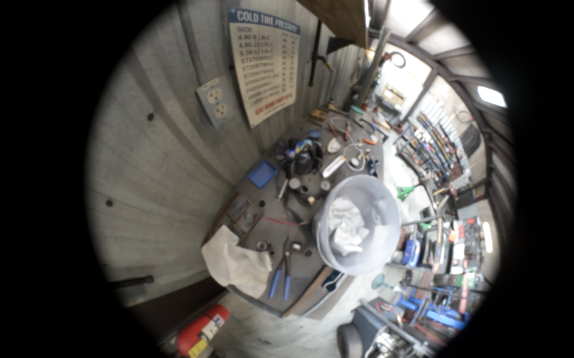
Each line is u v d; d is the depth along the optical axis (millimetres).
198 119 133
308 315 144
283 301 177
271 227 299
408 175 1632
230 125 244
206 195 267
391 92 1654
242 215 301
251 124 293
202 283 218
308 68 330
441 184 1506
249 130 334
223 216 288
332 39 159
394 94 1627
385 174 1524
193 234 222
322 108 659
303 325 390
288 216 319
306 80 405
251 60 114
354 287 713
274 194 347
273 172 380
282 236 290
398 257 638
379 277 708
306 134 491
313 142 384
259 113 292
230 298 494
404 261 490
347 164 429
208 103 98
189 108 90
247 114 250
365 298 579
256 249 261
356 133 552
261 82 202
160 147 59
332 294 195
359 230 247
